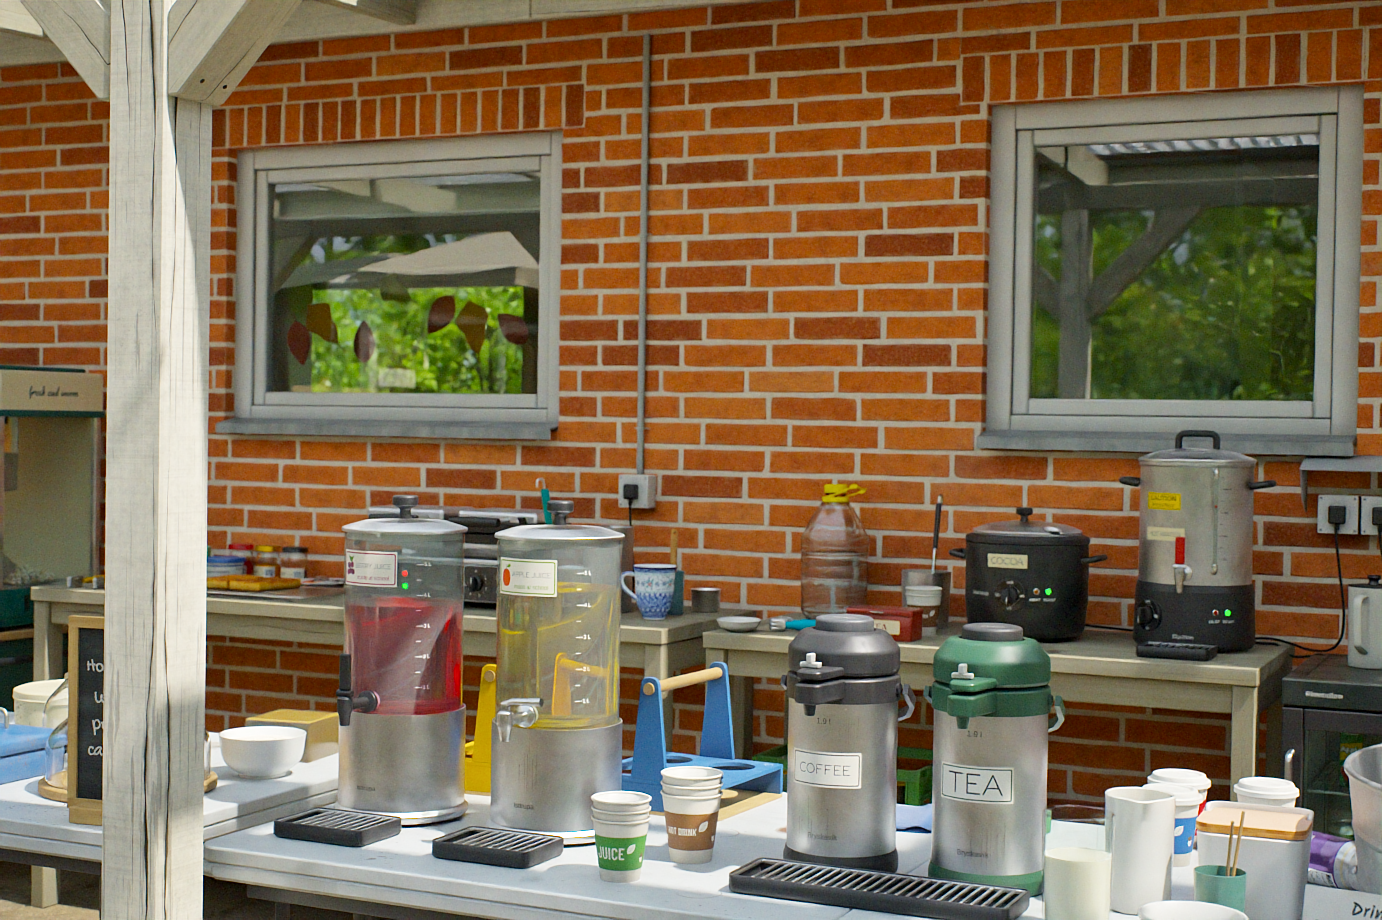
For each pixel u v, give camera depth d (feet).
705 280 15.893
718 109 15.831
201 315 8.229
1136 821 7.507
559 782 8.548
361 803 8.952
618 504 16.260
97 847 8.767
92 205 18.704
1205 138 14.390
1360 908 6.589
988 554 13.611
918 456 15.116
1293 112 14.020
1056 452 14.650
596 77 16.312
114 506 8.127
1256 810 7.724
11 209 19.151
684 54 15.967
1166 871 7.540
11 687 17.312
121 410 8.107
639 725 9.346
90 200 18.713
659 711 9.293
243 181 18.100
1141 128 14.529
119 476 8.114
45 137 18.954
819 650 8.035
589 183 16.350
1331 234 13.947
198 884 8.292
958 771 7.788
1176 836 8.352
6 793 9.594
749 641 13.791
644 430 16.145
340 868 8.181
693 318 15.952
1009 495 14.799
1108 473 14.472
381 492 17.283
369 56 17.313
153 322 8.029
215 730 18.113
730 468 15.809
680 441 16.003
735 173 15.768
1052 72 14.628
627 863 7.919
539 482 16.584
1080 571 13.617
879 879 7.856
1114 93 14.429
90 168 18.721
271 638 15.700
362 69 17.337
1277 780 8.713
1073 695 12.861
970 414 14.928
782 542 15.617
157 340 8.021
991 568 13.594
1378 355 13.649
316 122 17.558
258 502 17.876
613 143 16.254
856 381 15.332
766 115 15.646
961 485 14.963
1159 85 14.287
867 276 15.284
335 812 8.934
